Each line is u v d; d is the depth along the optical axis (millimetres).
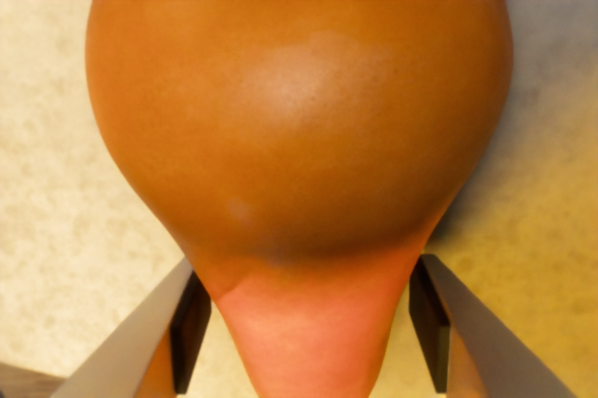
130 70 84
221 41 78
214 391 179
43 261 174
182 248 108
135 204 162
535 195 143
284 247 91
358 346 124
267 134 78
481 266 151
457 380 105
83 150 160
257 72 77
